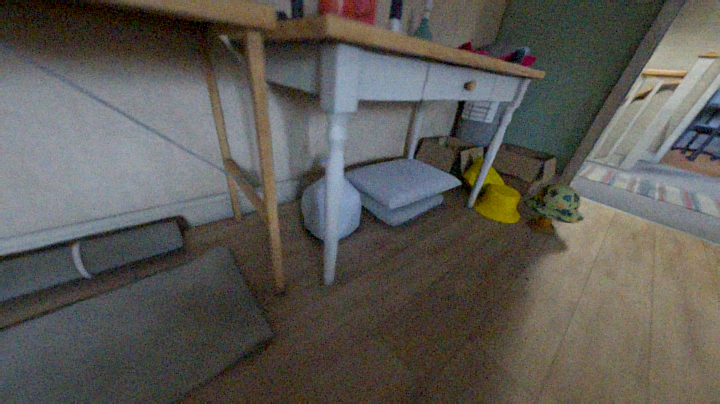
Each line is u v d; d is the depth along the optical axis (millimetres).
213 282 755
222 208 1060
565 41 1554
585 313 818
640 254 1164
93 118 703
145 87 742
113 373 535
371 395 551
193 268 808
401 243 1056
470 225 1245
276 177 1182
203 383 537
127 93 724
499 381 604
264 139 501
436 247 1055
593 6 1424
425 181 1180
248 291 739
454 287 862
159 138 821
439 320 739
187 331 630
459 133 1954
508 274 949
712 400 614
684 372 671
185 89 806
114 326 623
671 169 2737
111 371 538
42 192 706
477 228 1226
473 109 1768
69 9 568
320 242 1008
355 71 479
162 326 635
